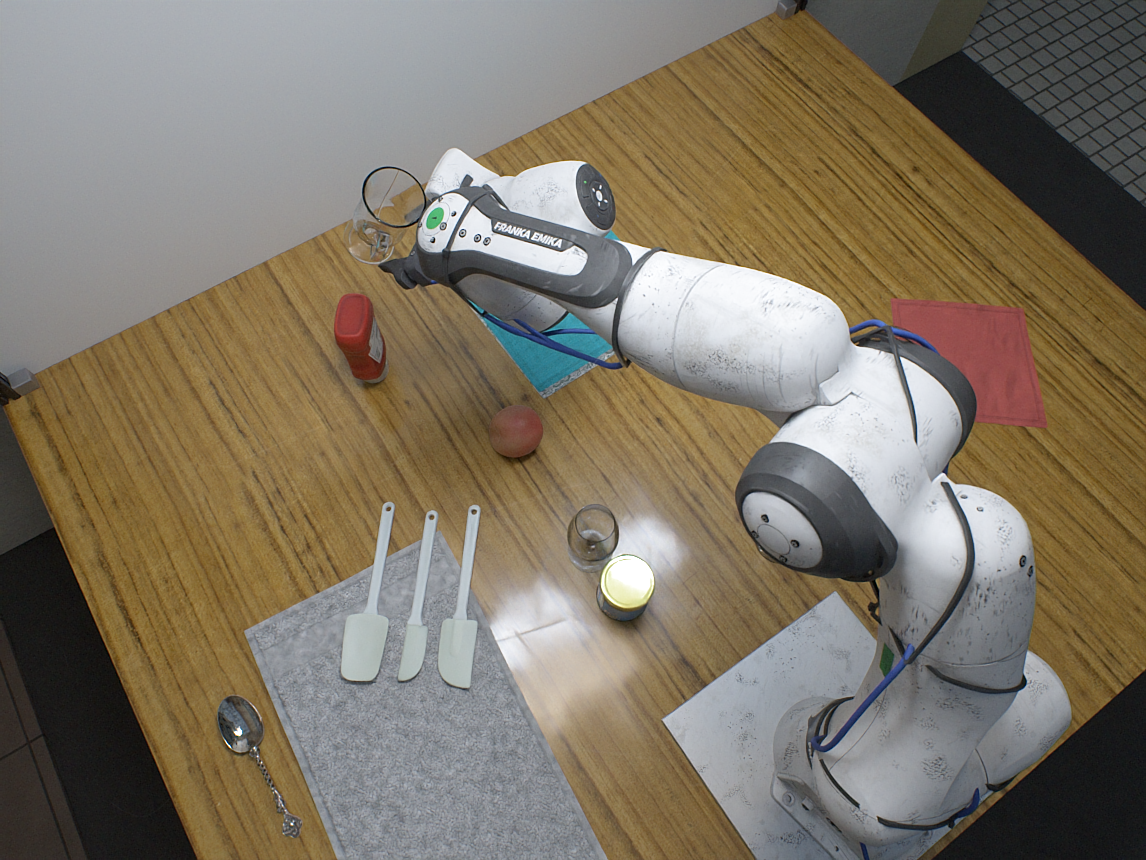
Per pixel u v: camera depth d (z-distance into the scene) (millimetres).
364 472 1212
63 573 1904
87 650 1832
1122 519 1204
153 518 1176
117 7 917
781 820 1018
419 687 1081
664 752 1057
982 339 1330
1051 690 722
